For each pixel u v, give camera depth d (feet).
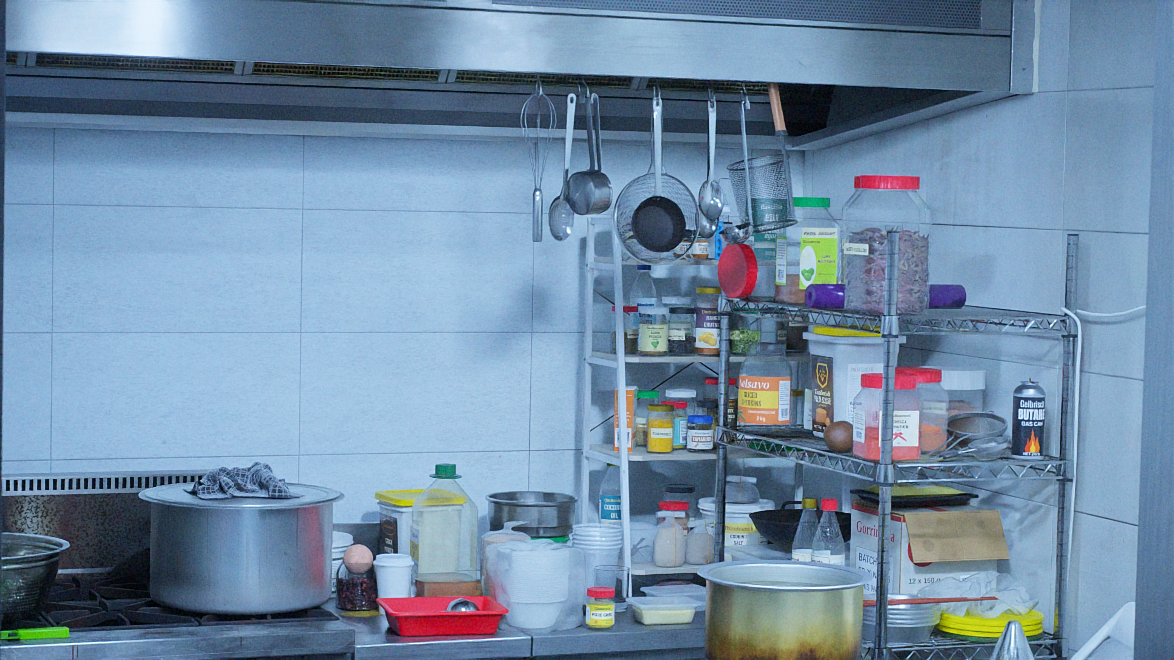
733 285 18.743
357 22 16.135
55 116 18.672
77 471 19.332
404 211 20.186
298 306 19.903
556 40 16.651
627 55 16.847
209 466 19.717
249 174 19.684
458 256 20.375
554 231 16.975
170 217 19.476
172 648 16.587
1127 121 16.959
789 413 18.858
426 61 16.325
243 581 17.155
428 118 19.750
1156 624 11.461
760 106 20.753
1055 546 17.798
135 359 19.444
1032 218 18.078
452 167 20.307
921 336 19.593
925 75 17.702
